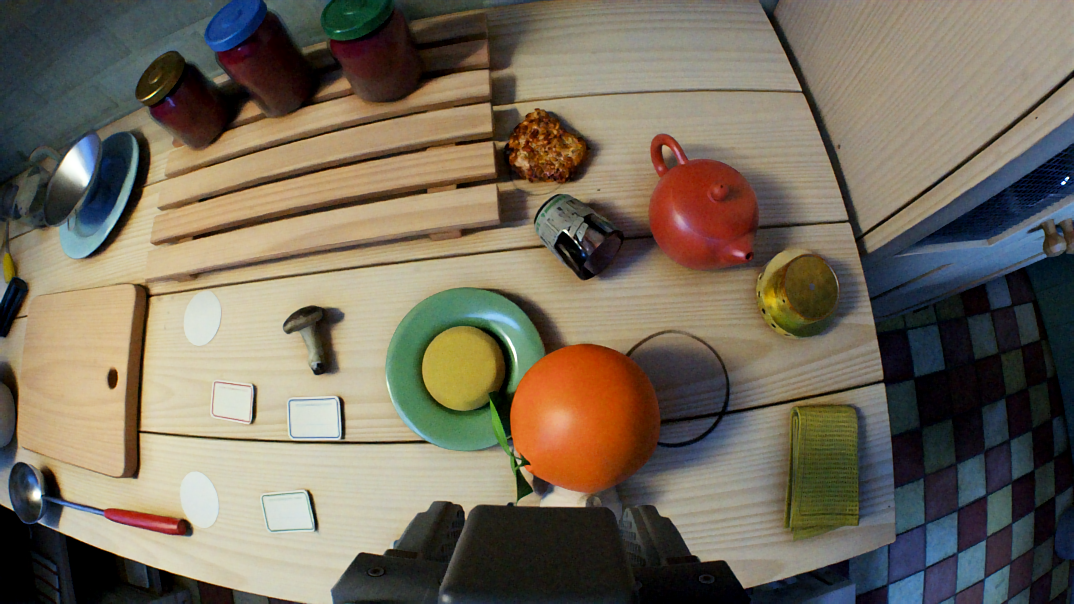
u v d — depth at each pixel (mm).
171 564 322
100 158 389
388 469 343
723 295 362
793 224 376
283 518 334
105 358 364
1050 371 1006
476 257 385
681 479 326
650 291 367
